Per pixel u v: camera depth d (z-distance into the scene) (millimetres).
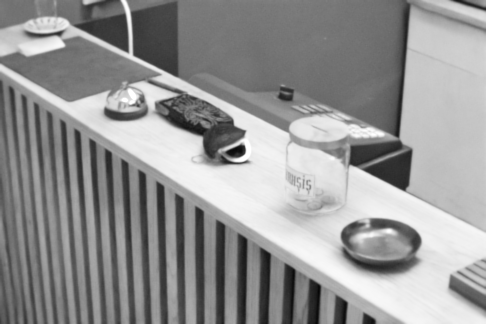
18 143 2206
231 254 1625
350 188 1622
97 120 1847
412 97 3342
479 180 3206
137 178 1798
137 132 1802
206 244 1676
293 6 2942
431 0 3160
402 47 3340
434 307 1319
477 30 3040
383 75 3327
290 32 2972
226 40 2819
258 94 2192
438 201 3379
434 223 1523
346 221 1525
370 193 1608
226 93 1993
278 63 2986
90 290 2120
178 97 1895
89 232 2015
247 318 1641
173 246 1764
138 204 1821
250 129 1822
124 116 1841
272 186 1624
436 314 1304
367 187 1626
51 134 2050
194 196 1605
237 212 1545
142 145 1753
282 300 1549
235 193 1600
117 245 1933
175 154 1724
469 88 3133
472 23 3029
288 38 2976
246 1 2815
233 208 1556
